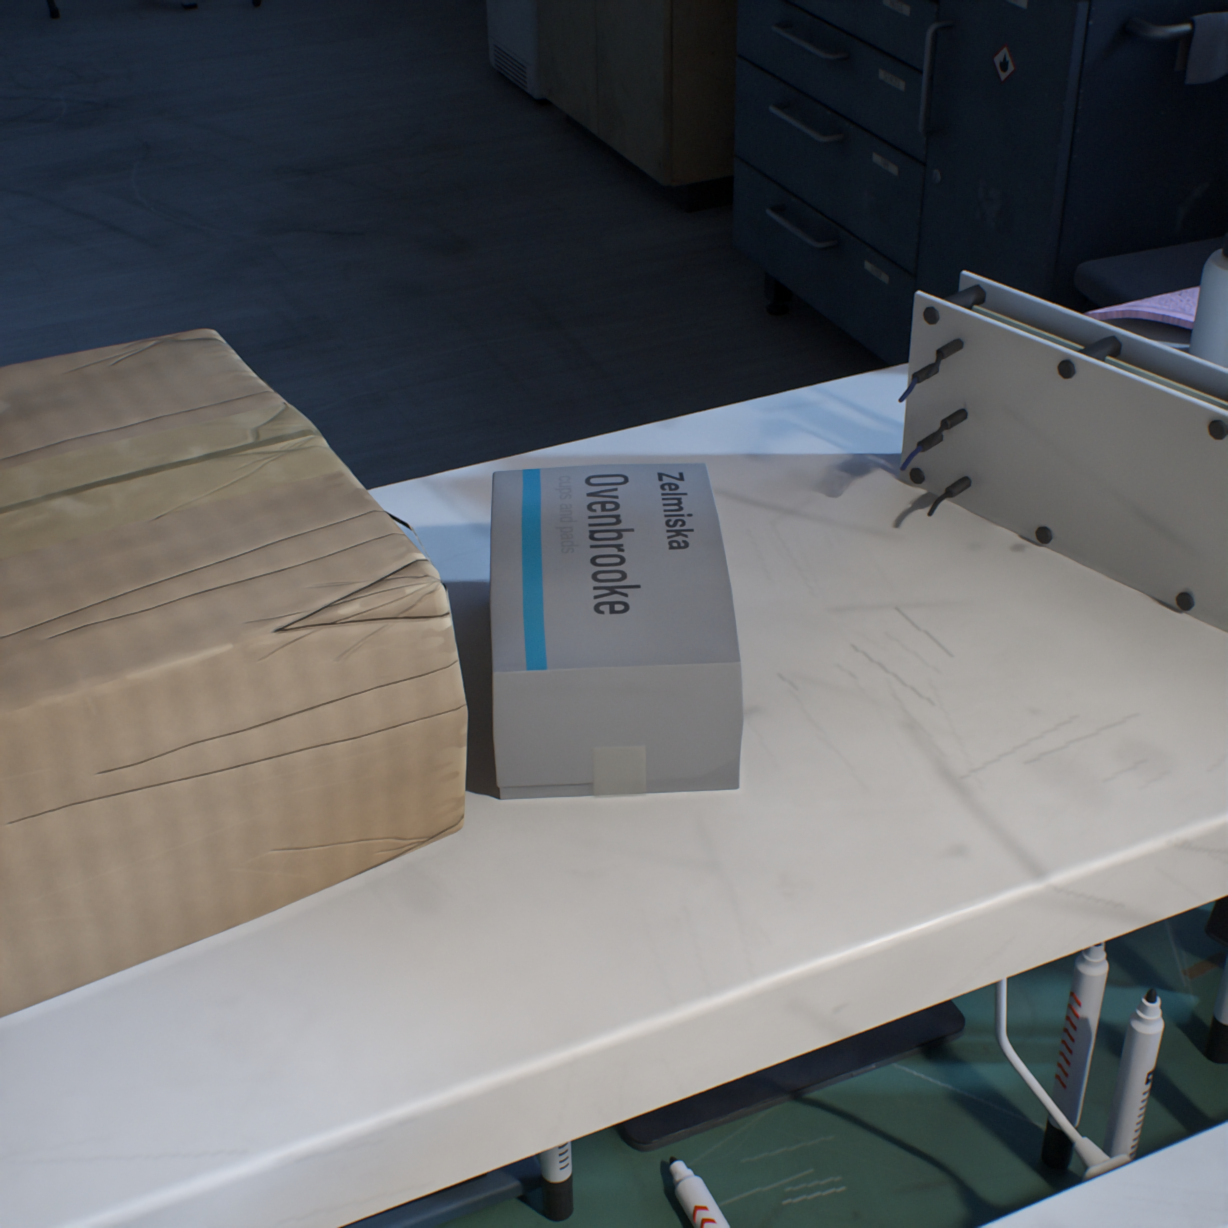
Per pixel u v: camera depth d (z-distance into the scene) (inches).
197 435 22.04
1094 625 25.20
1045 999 40.76
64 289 144.38
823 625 25.29
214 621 18.93
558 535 23.61
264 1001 19.67
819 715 23.63
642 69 150.46
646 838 21.73
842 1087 38.79
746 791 22.41
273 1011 19.55
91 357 23.80
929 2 105.83
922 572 26.34
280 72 187.22
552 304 140.82
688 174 152.84
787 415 30.27
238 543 20.05
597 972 19.95
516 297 141.96
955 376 26.84
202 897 19.94
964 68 104.36
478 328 137.56
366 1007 19.58
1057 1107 36.01
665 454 29.26
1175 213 104.17
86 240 152.33
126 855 19.13
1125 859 21.48
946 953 20.88
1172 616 25.35
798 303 140.34
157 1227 17.76
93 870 19.02
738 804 22.21
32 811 18.32
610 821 21.99
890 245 116.38
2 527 20.32
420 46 193.57
